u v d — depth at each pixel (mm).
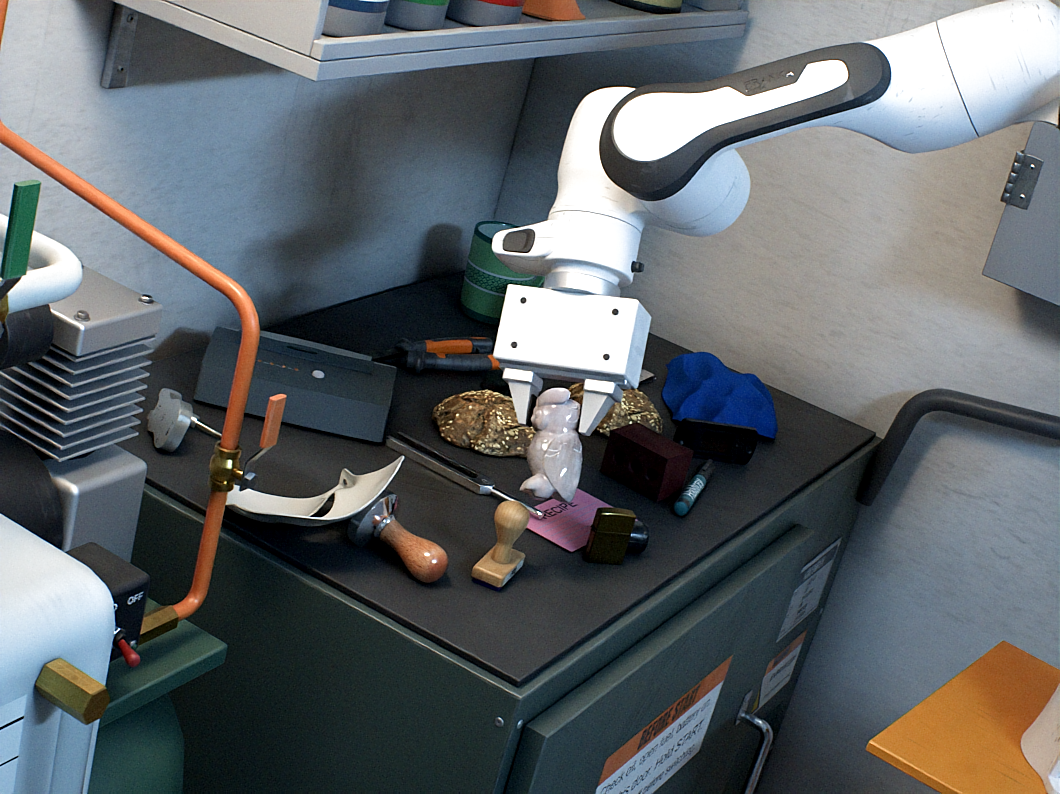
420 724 1554
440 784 1557
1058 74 1525
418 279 2410
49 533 1423
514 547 1729
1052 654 2260
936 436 2279
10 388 1445
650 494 1910
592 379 1639
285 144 2015
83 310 1400
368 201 2220
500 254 1682
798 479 2069
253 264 2055
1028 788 1652
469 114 2352
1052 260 2022
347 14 1575
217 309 2028
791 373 2358
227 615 1637
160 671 1448
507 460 1910
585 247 1645
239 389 1425
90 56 1673
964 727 1732
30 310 1367
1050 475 2216
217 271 1418
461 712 1530
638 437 1924
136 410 1496
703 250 2384
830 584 2350
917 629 2344
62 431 1425
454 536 1717
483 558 1655
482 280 2251
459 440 1904
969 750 1692
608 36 1939
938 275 2235
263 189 2013
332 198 2145
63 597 988
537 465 1634
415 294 2306
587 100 1693
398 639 1546
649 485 1909
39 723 983
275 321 2144
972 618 2303
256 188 2000
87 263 1793
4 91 1590
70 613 986
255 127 1952
